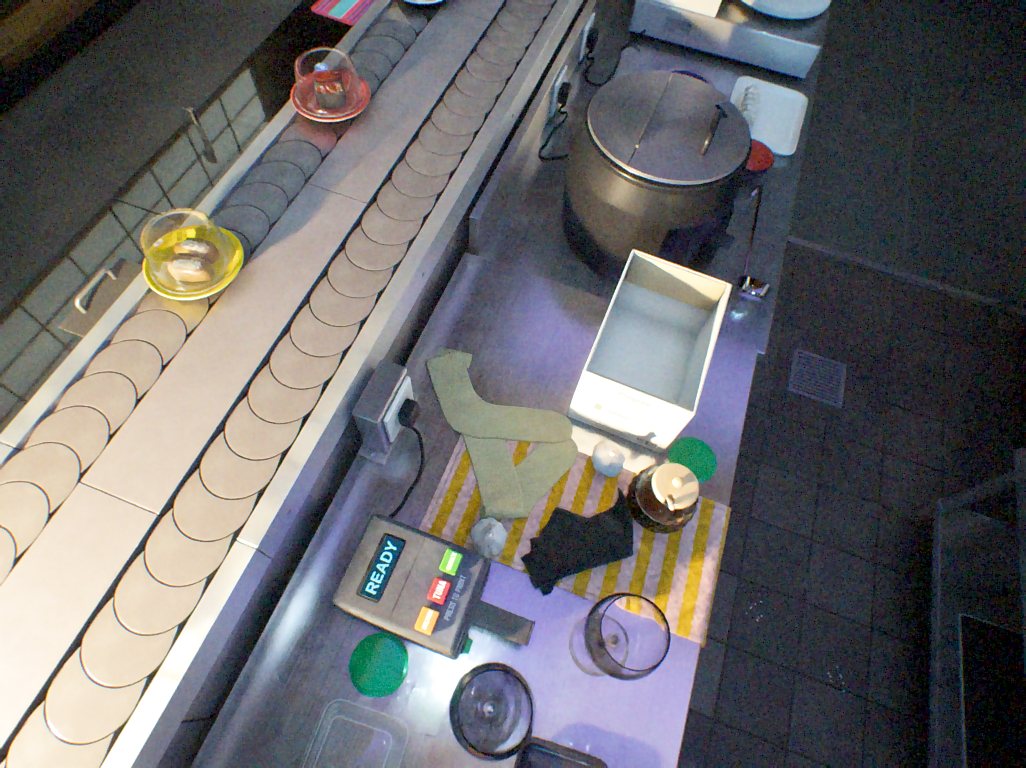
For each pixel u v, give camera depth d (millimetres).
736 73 1591
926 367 2232
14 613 699
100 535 747
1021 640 1627
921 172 2740
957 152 2823
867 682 1707
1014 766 1483
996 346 2300
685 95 1100
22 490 770
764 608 1783
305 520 918
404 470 983
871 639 1763
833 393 2151
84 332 1244
